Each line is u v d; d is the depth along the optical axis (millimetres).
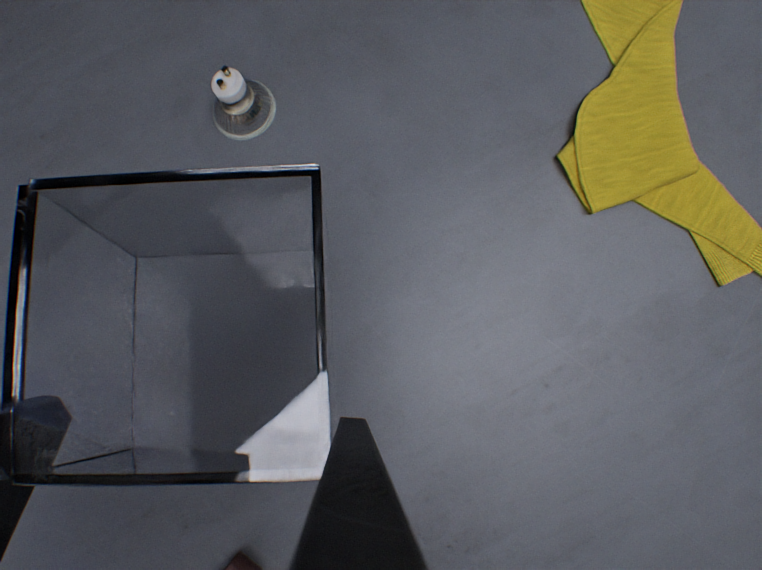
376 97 398
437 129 392
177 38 415
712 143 380
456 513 353
